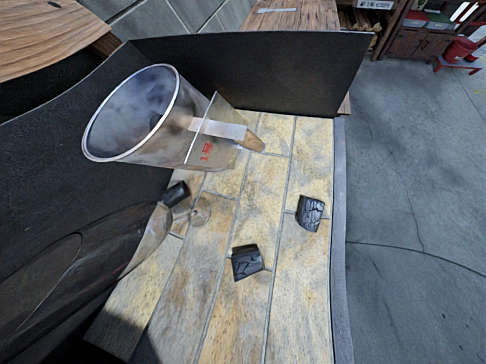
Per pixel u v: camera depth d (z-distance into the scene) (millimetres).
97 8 234
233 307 203
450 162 900
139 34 321
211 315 202
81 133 185
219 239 261
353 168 1004
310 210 268
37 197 163
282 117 426
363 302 595
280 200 303
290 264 228
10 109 176
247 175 341
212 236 265
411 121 1142
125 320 214
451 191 799
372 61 1585
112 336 210
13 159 150
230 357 184
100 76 205
